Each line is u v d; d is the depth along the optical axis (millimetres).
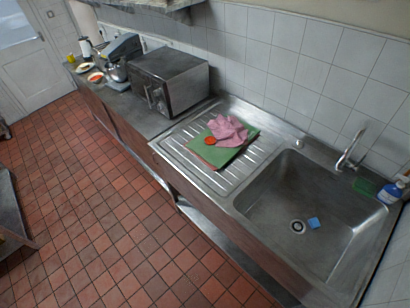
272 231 1113
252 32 989
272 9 843
